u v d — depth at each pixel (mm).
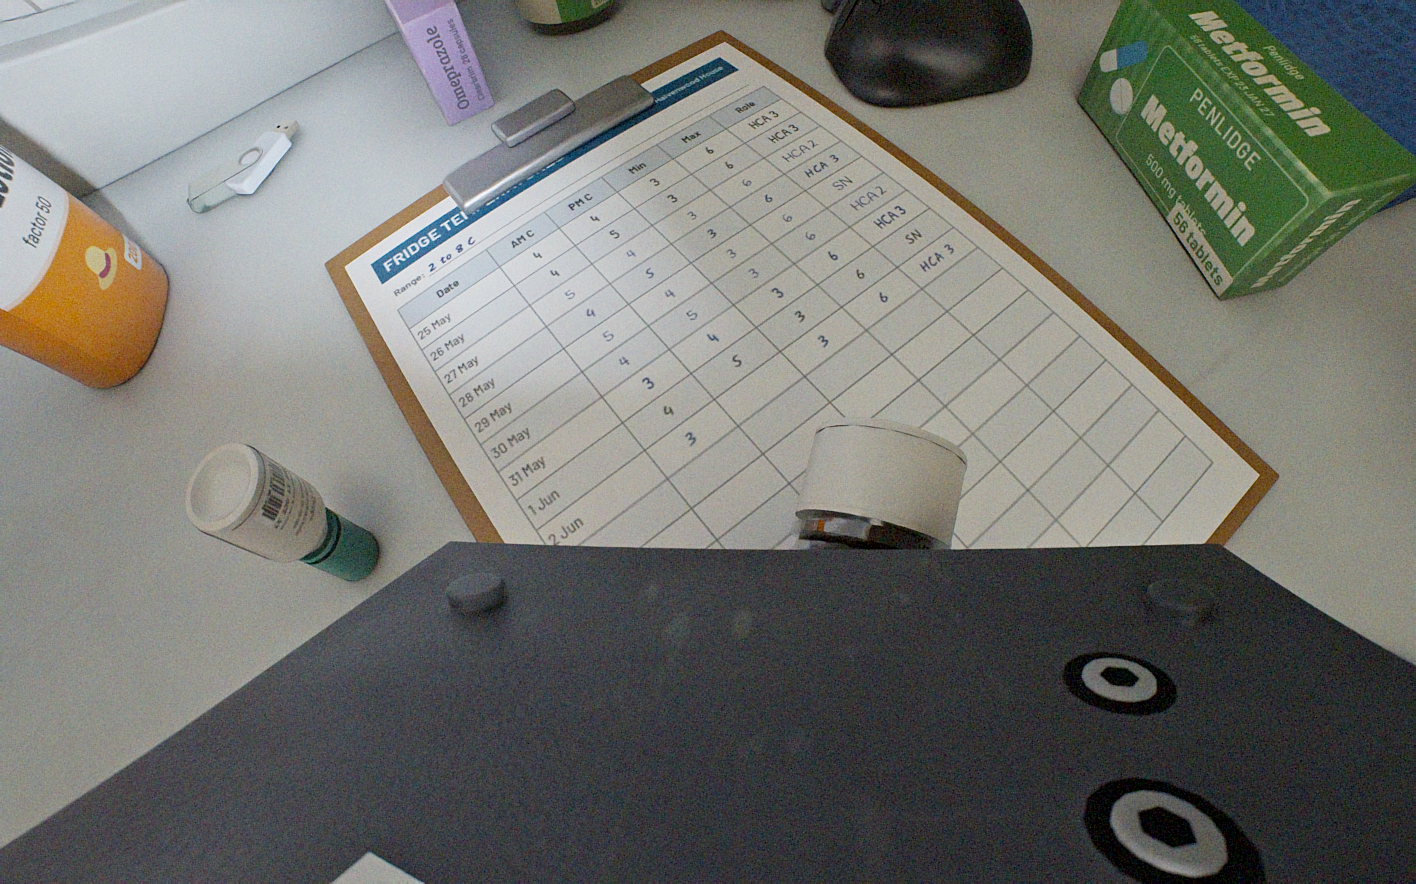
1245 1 267
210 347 257
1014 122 269
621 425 218
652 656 53
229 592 210
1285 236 189
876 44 270
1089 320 220
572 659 53
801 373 220
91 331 231
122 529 225
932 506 120
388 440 229
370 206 281
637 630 57
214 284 273
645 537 202
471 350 236
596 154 272
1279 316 219
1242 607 51
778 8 316
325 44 325
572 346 232
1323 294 222
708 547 199
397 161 292
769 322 229
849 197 250
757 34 307
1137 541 187
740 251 243
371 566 207
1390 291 220
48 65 270
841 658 51
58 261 218
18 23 282
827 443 130
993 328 221
